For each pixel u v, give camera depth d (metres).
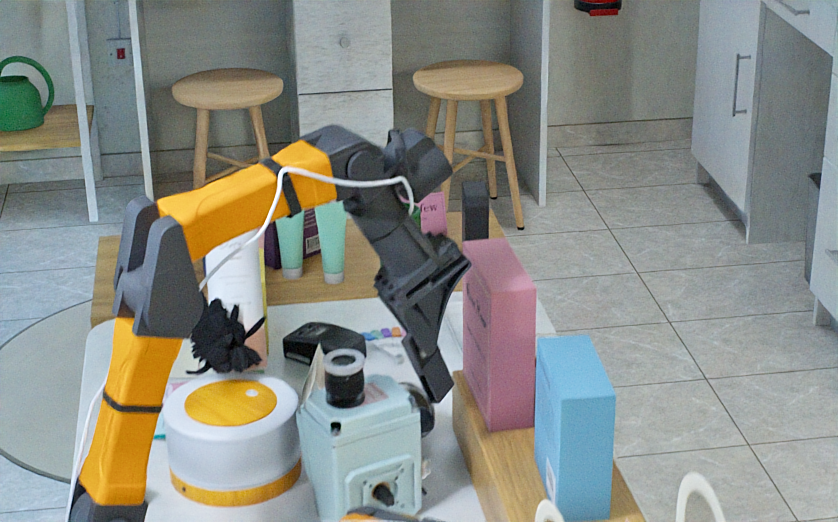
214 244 1.560
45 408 3.556
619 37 4.970
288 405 1.885
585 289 4.111
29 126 4.555
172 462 1.880
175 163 4.919
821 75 4.170
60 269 4.268
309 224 2.523
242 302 1.953
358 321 2.311
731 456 3.340
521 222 4.466
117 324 1.584
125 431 1.587
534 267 4.242
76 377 3.690
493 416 1.833
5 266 4.291
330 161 1.594
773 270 4.206
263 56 4.778
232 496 1.853
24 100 4.519
